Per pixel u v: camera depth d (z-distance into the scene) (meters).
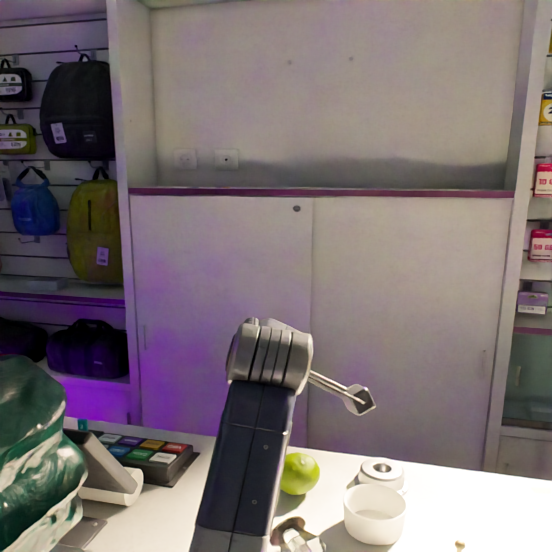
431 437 1.724
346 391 0.513
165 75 1.866
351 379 1.748
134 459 0.871
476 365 1.631
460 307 1.603
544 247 1.586
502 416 1.691
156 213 1.766
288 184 1.845
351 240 1.640
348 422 1.787
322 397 1.790
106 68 1.804
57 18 1.920
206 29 1.793
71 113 1.832
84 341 2.002
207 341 1.830
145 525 0.752
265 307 1.745
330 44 1.703
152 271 1.821
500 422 1.626
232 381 0.442
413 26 1.630
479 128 1.650
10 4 1.788
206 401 1.888
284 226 1.664
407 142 1.713
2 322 2.173
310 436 1.837
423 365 1.674
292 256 1.680
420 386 1.693
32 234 1.992
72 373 2.032
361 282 1.663
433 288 1.610
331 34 1.696
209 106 1.852
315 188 1.719
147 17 1.812
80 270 2.012
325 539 0.724
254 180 1.873
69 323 2.221
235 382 0.439
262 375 0.440
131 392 1.953
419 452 1.747
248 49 1.773
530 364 1.778
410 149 1.716
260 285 1.731
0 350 2.085
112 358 1.966
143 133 1.841
